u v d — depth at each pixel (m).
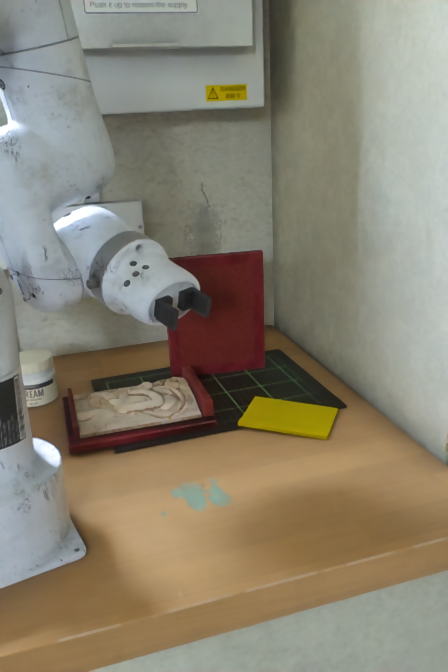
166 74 0.869
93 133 0.552
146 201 0.999
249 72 0.901
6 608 0.505
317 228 0.907
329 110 0.823
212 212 1.035
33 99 0.519
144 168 0.982
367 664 0.597
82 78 0.534
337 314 0.884
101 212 0.616
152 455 0.720
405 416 0.749
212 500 0.631
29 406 0.849
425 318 0.682
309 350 0.996
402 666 0.613
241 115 1.002
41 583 0.530
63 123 0.531
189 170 1.004
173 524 0.598
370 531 0.576
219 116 0.992
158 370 0.945
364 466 0.678
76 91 0.530
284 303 1.071
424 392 0.703
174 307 0.577
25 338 1.008
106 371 0.960
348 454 0.703
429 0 0.602
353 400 0.829
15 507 0.517
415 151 0.657
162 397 0.793
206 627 0.511
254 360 0.928
